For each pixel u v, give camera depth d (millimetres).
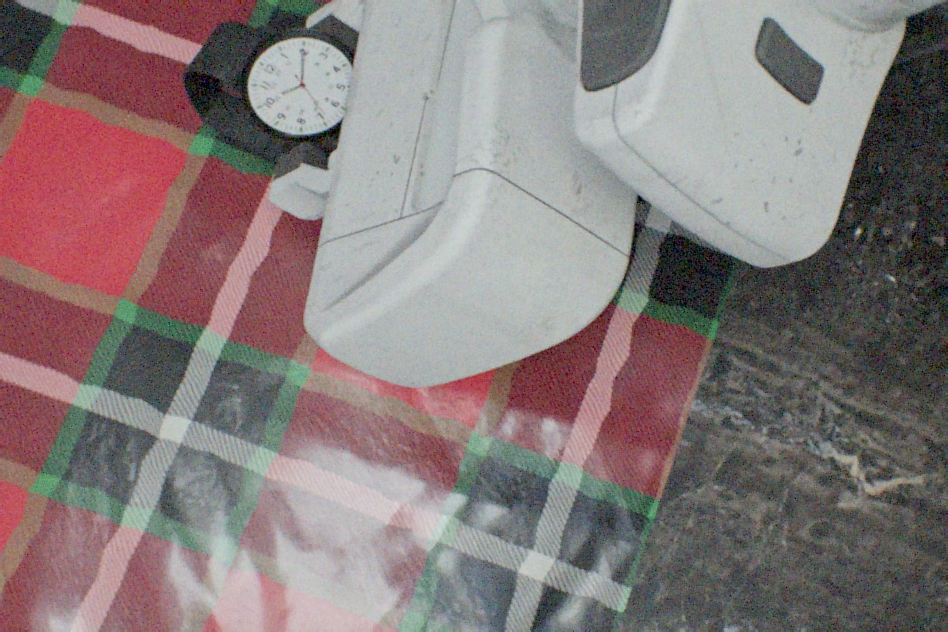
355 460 434
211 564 425
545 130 264
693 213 230
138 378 439
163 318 445
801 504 435
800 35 233
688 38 213
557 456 436
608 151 218
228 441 435
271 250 451
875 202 462
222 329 444
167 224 453
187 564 425
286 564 425
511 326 272
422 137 286
